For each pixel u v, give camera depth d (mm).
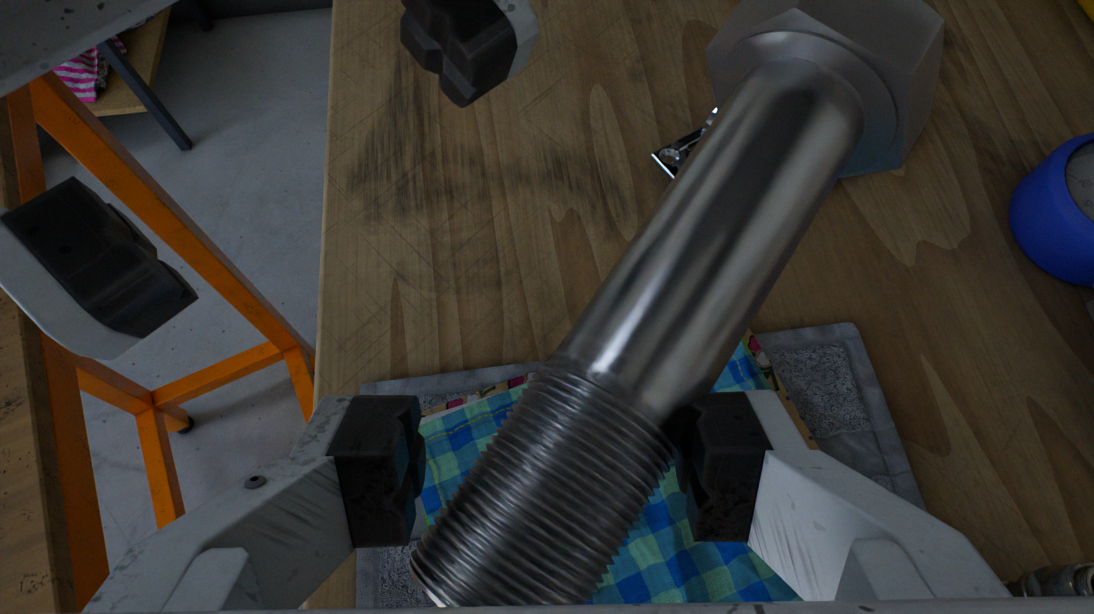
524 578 83
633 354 92
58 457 370
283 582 81
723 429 90
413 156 359
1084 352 299
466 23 96
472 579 83
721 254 97
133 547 69
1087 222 288
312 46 1663
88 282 78
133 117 1560
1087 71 381
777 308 312
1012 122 364
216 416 1209
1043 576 220
